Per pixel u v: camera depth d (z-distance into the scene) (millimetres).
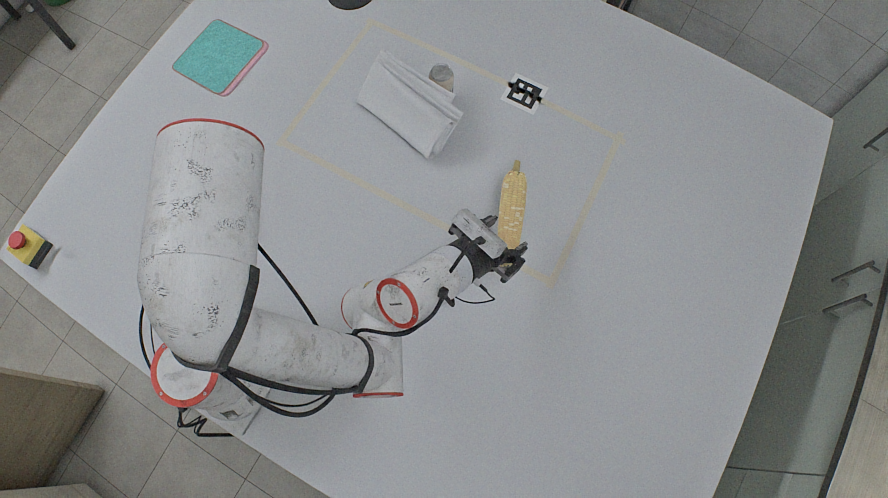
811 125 1226
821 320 1357
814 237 1628
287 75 1260
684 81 1258
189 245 484
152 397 1839
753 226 1142
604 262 1117
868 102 1617
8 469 1497
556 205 1156
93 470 1754
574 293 1097
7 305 1939
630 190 1167
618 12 1322
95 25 2366
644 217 1148
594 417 1022
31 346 1889
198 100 1242
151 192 512
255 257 545
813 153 1201
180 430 1806
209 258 488
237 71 1261
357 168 1183
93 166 1191
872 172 1416
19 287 1962
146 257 488
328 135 1209
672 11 1950
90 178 1182
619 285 1102
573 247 1127
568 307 1089
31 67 2301
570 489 981
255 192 553
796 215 1151
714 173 1182
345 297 907
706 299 1092
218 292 491
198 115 1229
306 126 1217
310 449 1005
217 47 1285
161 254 480
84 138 1216
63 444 1732
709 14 1865
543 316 1083
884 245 1205
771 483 1200
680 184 1173
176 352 506
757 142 1208
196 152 512
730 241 1131
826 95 1851
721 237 1134
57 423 1651
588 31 1301
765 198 1163
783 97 1249
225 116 1227
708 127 1218
